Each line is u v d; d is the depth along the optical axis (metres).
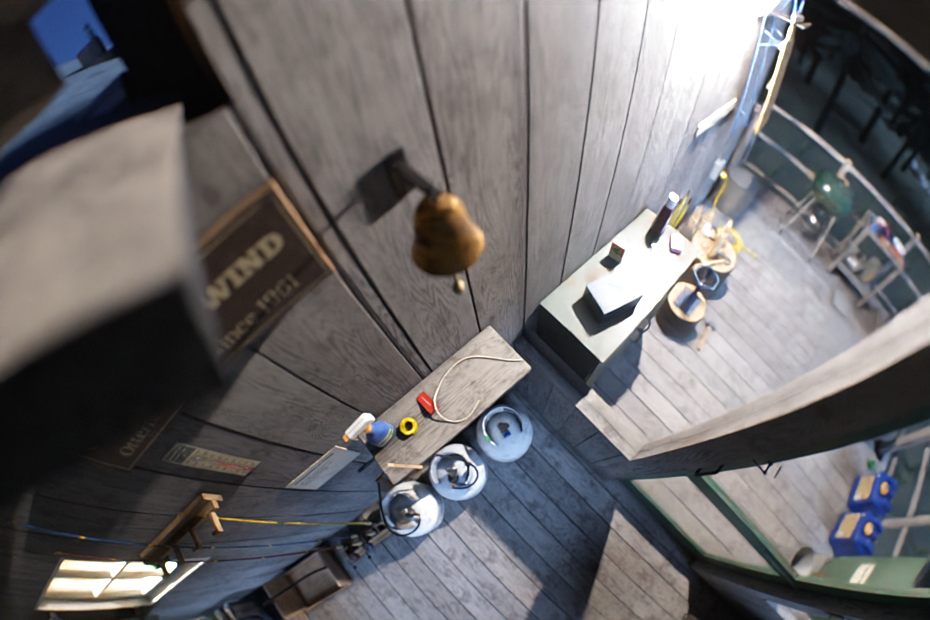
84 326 0.074
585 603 1.562
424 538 1.821
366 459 1.293
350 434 0.850
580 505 1.843
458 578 1.699
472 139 0.568
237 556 1.054
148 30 0.171
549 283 1.341
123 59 0.169
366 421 0.869
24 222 0.073
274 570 1.579
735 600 1.228
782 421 0.445
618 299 1.290
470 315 1.055
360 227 0.540
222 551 0.924
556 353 1.634
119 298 0.084
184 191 0.183
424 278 0.766
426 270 0.546
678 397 2.061
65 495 0.269
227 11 0.183
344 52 0.313
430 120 0.495
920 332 0.176
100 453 0.101
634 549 1.679
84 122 0.170
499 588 1.656
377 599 1.643
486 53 0.442
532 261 1.095
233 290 0.407
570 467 1.951
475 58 0.438
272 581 1.545
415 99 0.433
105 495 0.369
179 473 0.539
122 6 0.119
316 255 0.486
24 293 0.058
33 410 0.057
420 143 0.501
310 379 0.710
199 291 0.143
